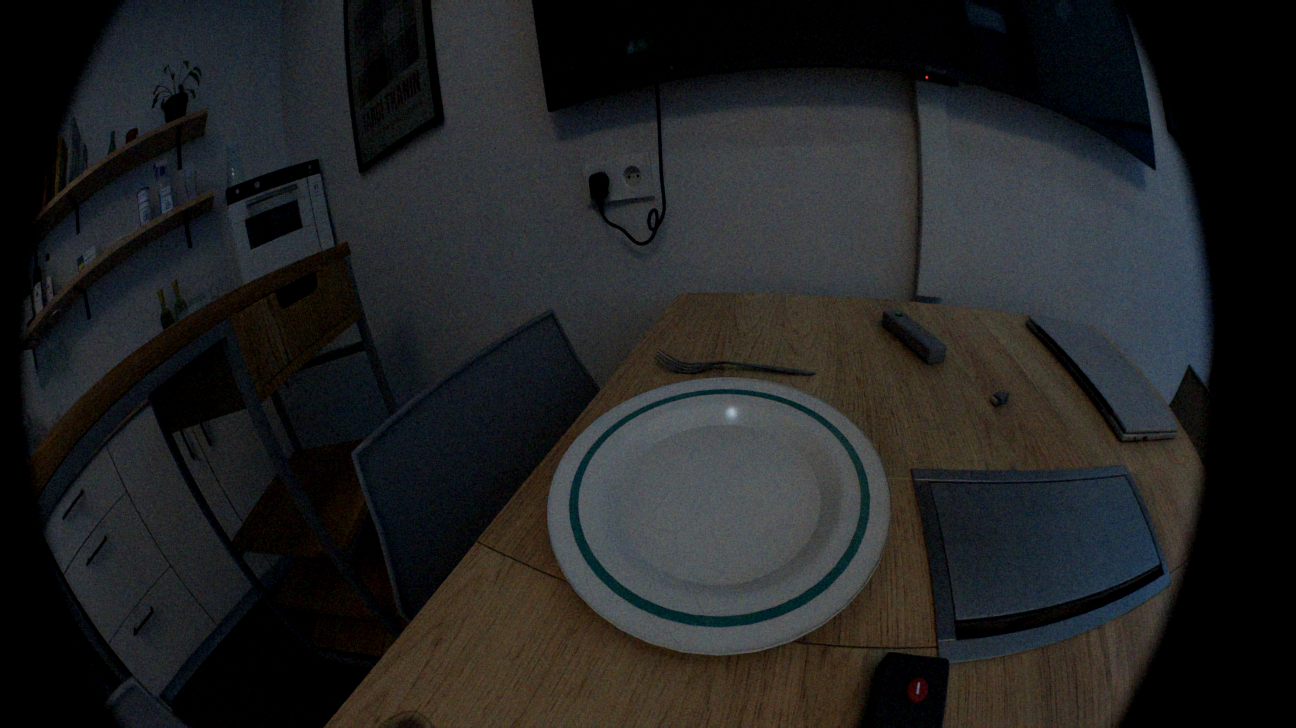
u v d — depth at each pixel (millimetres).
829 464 255
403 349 1331
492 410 460
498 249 926
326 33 857
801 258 633
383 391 927
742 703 143
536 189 808
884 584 174
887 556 189
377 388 1480
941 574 158
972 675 96
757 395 343
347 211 1174
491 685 167
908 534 196
